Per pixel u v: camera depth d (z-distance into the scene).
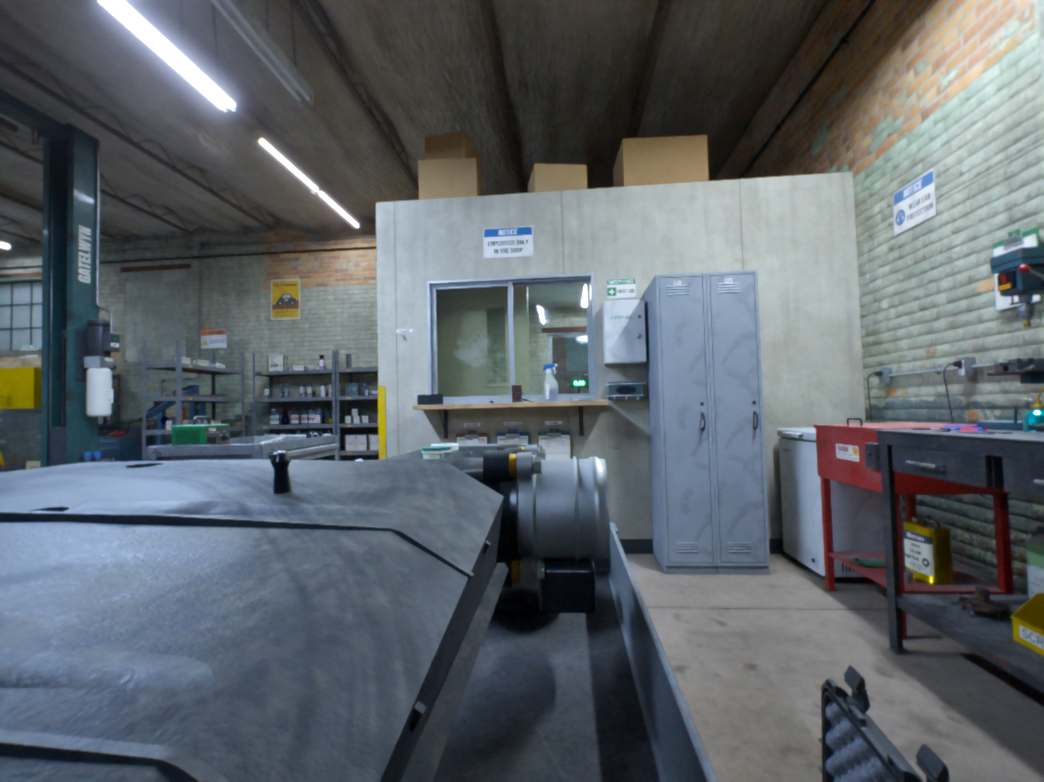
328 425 7.191
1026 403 2.244
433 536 0.195
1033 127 2.173
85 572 0.147
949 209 2.659
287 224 7.739
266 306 7.826
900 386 3.090
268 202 6.731
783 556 3.406
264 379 7.790
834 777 0.985
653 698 0.303
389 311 3.789
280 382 7.766
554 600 0.366
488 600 0.231
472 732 0.309
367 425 7.138
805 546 3.065
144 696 0.093
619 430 3.602
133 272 8.053
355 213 7.476
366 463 0.304
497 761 0.283
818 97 3.959
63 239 4.806
